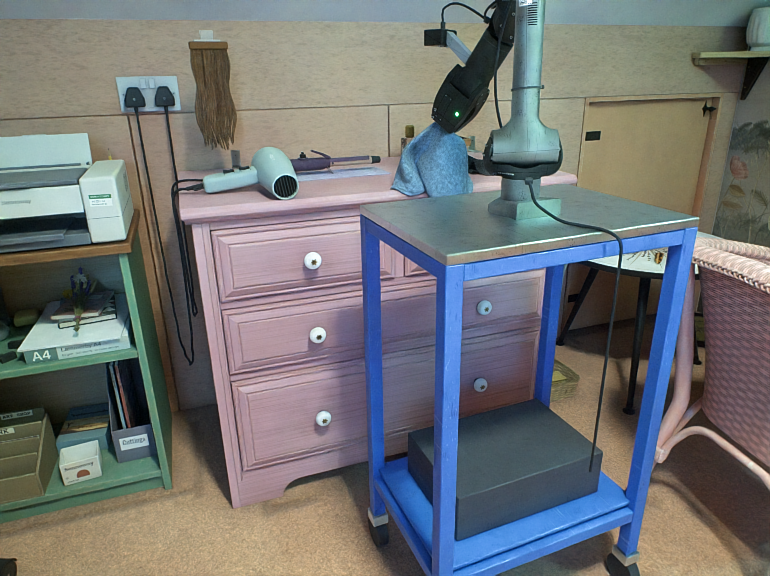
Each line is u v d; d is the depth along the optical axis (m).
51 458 1.469
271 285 1.237
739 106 2.190
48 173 1.240
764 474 1.086
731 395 1.163
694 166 2.268
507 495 1.036
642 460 1.066
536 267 0.808
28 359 1.280
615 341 2.250
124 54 1.452
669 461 1.559
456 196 1.086
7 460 1.368
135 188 1.568
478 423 1.200
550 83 1.892
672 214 0.924
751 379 1.098
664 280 0.954
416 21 1.671
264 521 1.376
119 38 1.436
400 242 0.881
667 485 1.469
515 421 1.204
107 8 1.386
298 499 1.446
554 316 1.273
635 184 2.197
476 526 1.031
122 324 1.389
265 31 1.545
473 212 0.961
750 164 2.180
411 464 1.184
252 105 1.598
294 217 1.219
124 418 1.497
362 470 1.547
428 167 1.260
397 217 0.937
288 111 1.637
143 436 1.494
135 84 1.474
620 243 0.811
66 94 1.438
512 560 1.011
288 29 1.563
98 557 1.281
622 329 2.352
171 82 1.500
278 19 1.543
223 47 1.350
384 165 1.606
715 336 1.175
